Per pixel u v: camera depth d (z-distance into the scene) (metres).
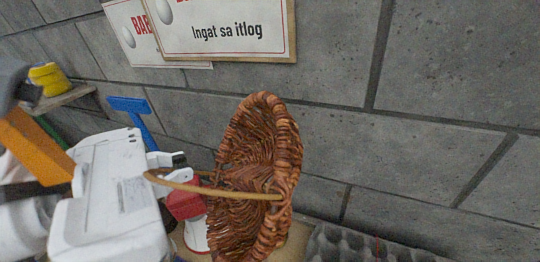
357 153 0.368
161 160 0.245
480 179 0.295
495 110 0.232
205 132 0.542
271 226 0.196
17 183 0.135
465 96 0.239
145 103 0.395
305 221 0.525
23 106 0.563
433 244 0.427
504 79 0.211
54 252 0.114
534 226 0.301
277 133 0.223
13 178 0.139
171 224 0.551
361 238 0.420
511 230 0.319
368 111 0.316
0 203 0.122
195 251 0.497
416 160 0.322
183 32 0.359
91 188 0.173
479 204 0.319
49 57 0.730
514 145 0.244
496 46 0.198
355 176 0.404
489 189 0.295
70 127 1.255
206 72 0.409
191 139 0.599
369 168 0.376
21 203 0.140
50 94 0.627
